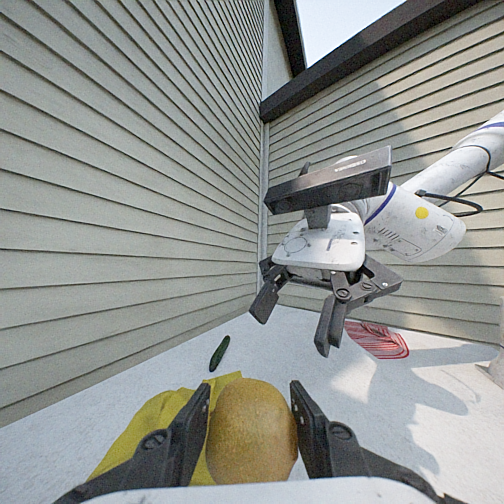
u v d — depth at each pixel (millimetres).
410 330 840
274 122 1466
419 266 831
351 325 828
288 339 660
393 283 100
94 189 454
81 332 431
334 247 132
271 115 1427
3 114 312
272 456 61
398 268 884
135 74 543
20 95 328
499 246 667
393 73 926
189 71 753
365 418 313
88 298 446
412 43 867
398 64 906
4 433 250
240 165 1166
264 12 1531
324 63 1091
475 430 281
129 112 533
